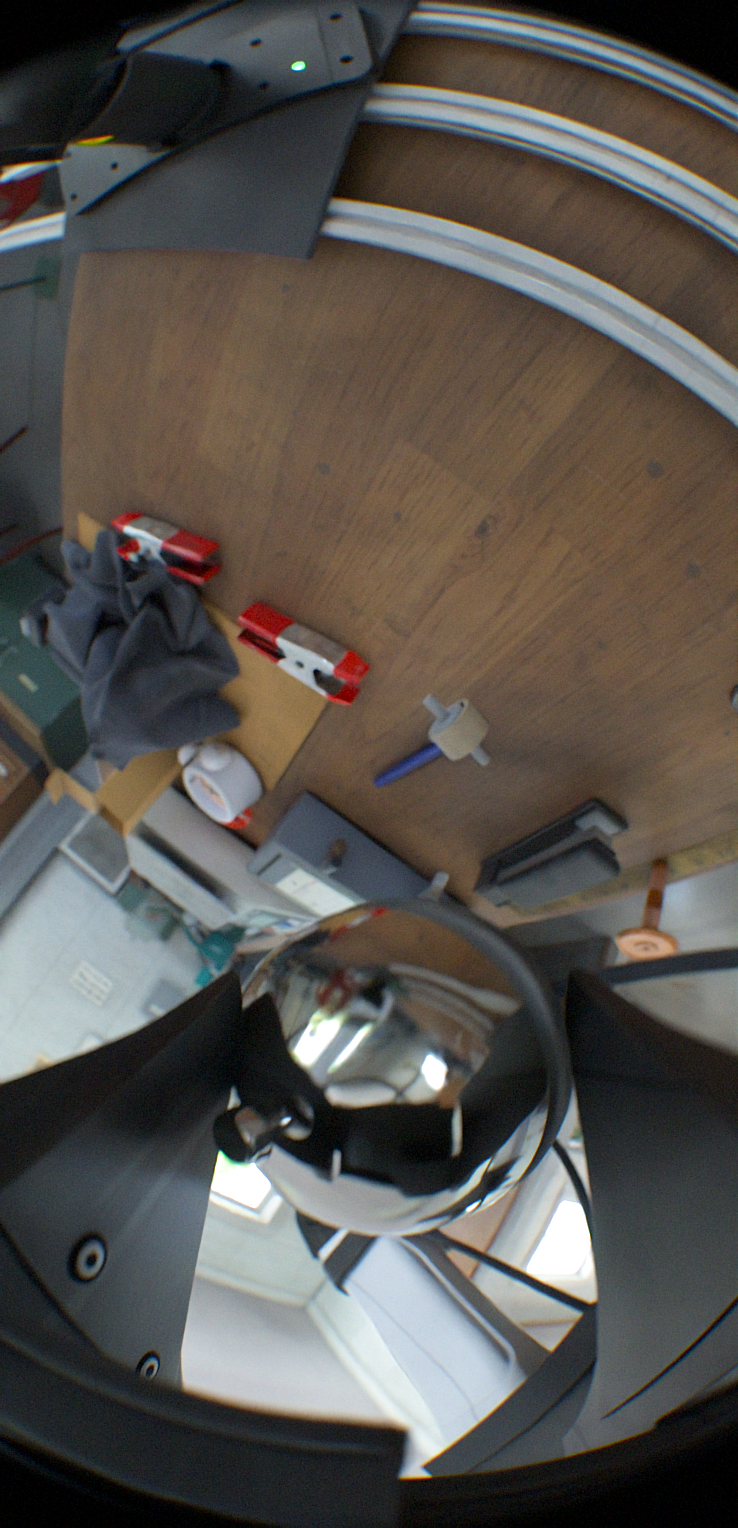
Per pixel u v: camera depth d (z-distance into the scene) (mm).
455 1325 110
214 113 52
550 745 303
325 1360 981
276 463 245
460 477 206
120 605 378
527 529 209
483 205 94
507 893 367
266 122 62
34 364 1170
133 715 373
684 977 2031
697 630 194
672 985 2146
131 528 310
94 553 356
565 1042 80
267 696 416
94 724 367
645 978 89
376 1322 132
